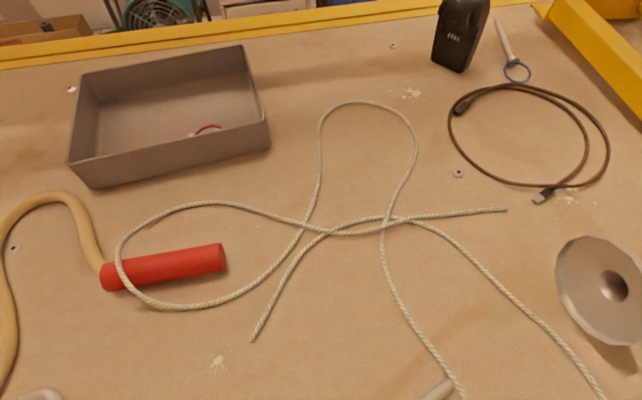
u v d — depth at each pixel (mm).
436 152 401
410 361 278
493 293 307
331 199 367
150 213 362
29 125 441
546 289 308
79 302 311
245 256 332
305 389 268
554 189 360
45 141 424
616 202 357
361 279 317
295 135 421
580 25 460
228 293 312
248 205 365
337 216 355
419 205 361
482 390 266
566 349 277
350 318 298
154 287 317
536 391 264
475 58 499
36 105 462
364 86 469
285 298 309
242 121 431
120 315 304
